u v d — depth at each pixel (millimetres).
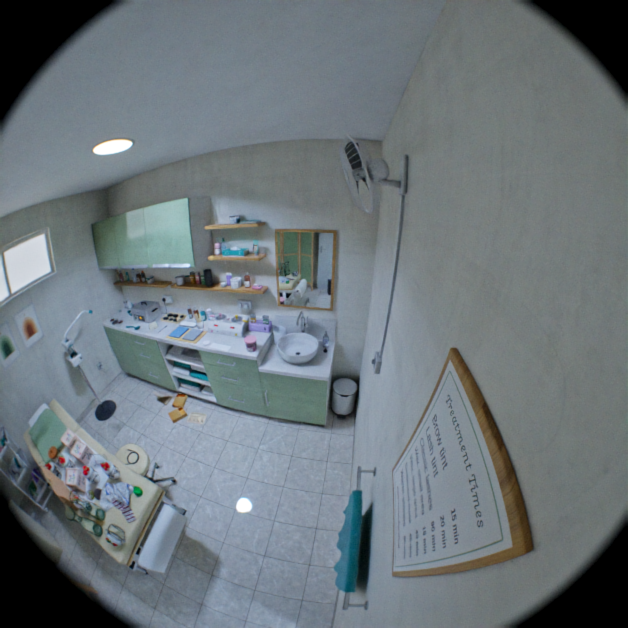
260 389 1978
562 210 112
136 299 2432
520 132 137
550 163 110
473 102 209
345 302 2051
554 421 108
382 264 1382
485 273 266
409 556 232
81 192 1370
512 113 136
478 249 284
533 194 149
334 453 1880
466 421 245
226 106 761
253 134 1281
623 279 53
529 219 164
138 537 508
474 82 181
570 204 100
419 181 582
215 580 645
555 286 133
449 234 393
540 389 138
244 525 1163
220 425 2065
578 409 85
